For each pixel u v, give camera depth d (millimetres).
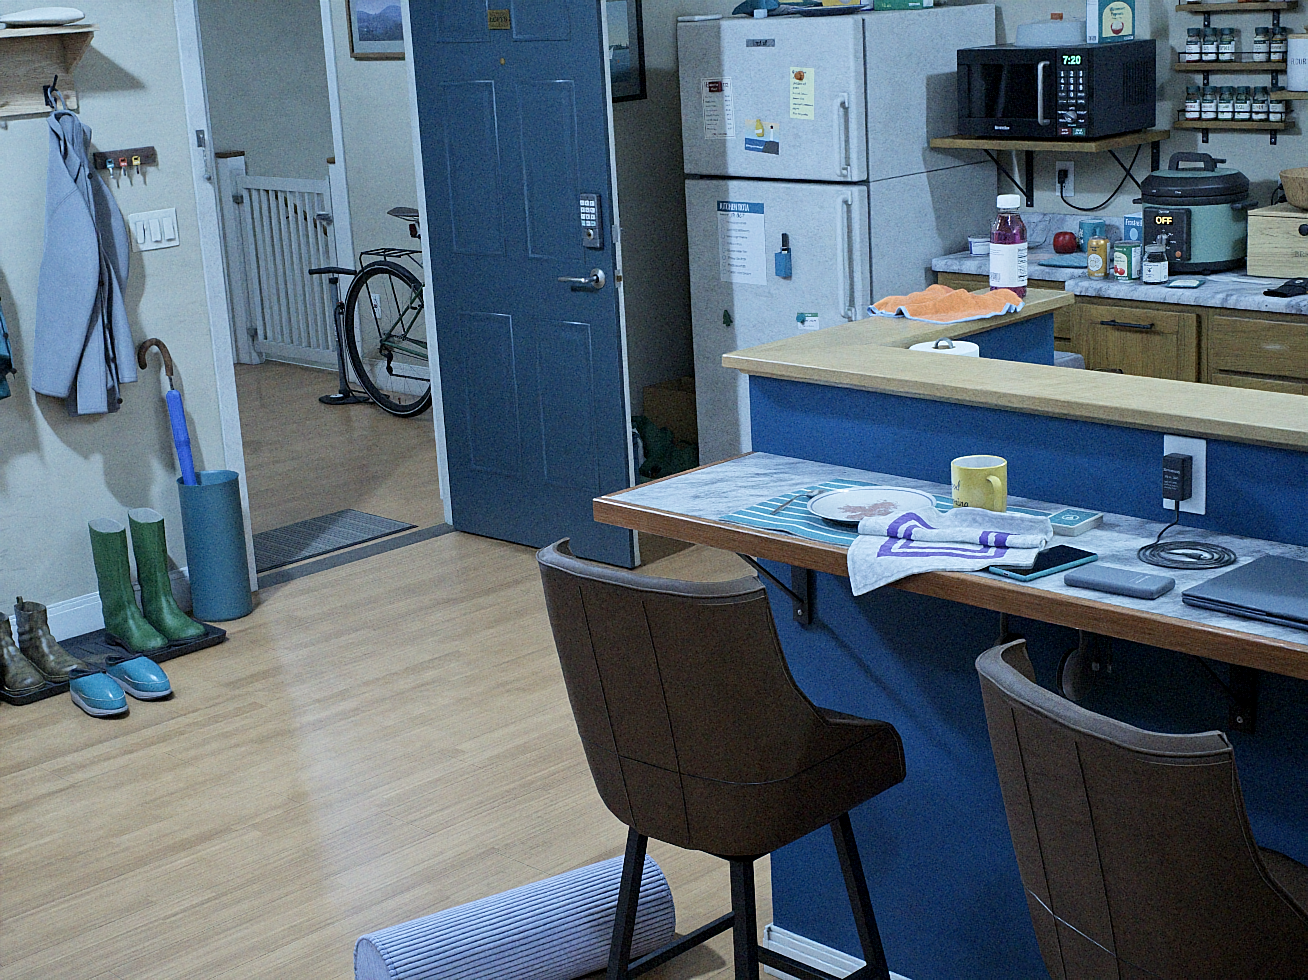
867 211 6392
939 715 3480
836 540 3062
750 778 2922
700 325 6960
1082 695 3156
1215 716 3082
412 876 4434
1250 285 5761
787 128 6486
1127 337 5917
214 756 5190
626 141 7467
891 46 6358
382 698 5534
